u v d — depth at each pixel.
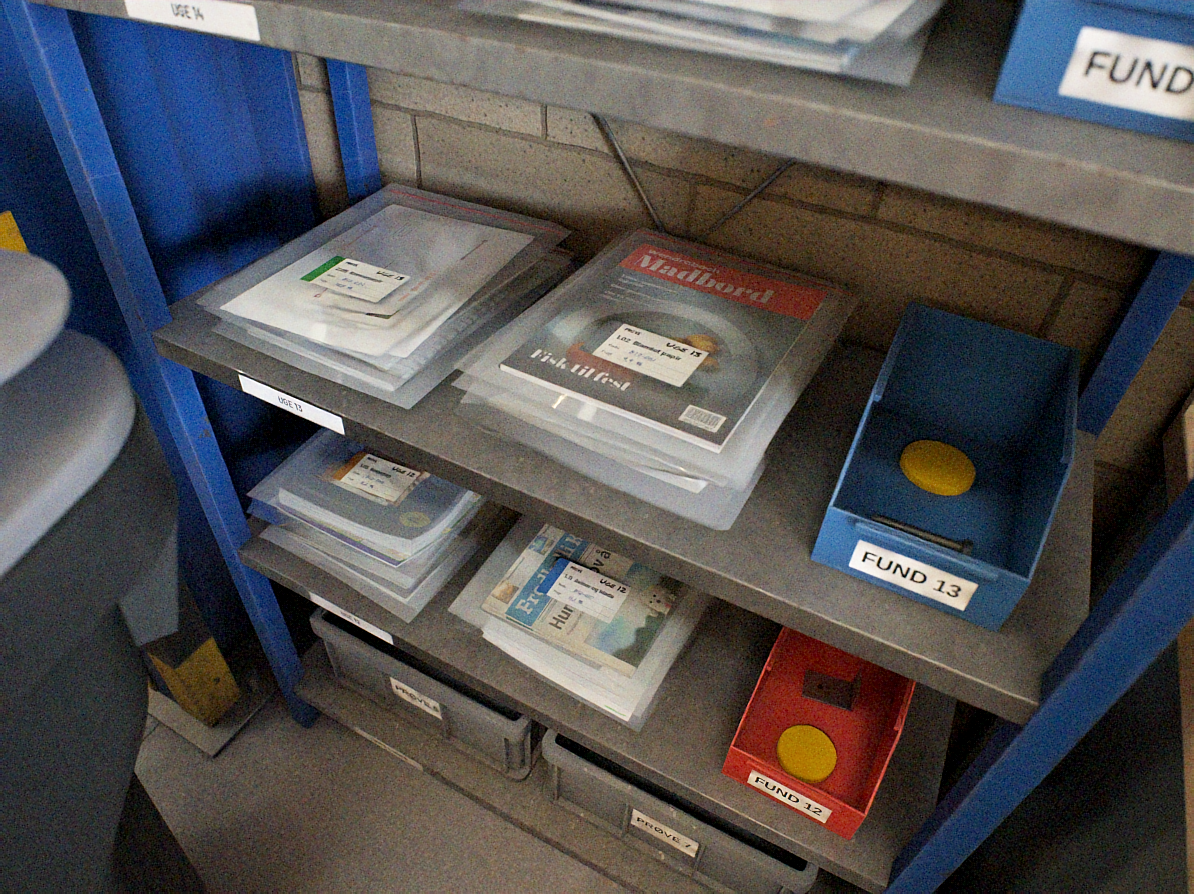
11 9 0.618
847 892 1.092
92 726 0.488
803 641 0.988
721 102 0.397
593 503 0.663
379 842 1.249
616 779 1.036
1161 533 0.434
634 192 0.912
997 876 0.896
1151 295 0.669
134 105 0.956
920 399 0.752
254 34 0.516
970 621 0.583
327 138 1.092
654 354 0.677
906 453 0.710
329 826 1.263
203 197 1.095
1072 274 0.734
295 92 1.062
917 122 0.363
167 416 0.916
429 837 1.259
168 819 1.255
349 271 0.816
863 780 0.850
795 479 0.697
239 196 1.150
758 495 0.679
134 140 0.972
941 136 0.357
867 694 0.933
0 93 0.814
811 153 0.390
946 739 0.895
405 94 0.984
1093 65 0.367
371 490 0.992
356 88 0.971
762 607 0.610
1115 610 0.460
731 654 0.973
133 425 0.431
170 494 0.468
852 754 0.873
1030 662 0.558
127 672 0.523
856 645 0.584
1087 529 0.665
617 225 0.949
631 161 0.890
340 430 0.753
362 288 0.790
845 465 0.588
